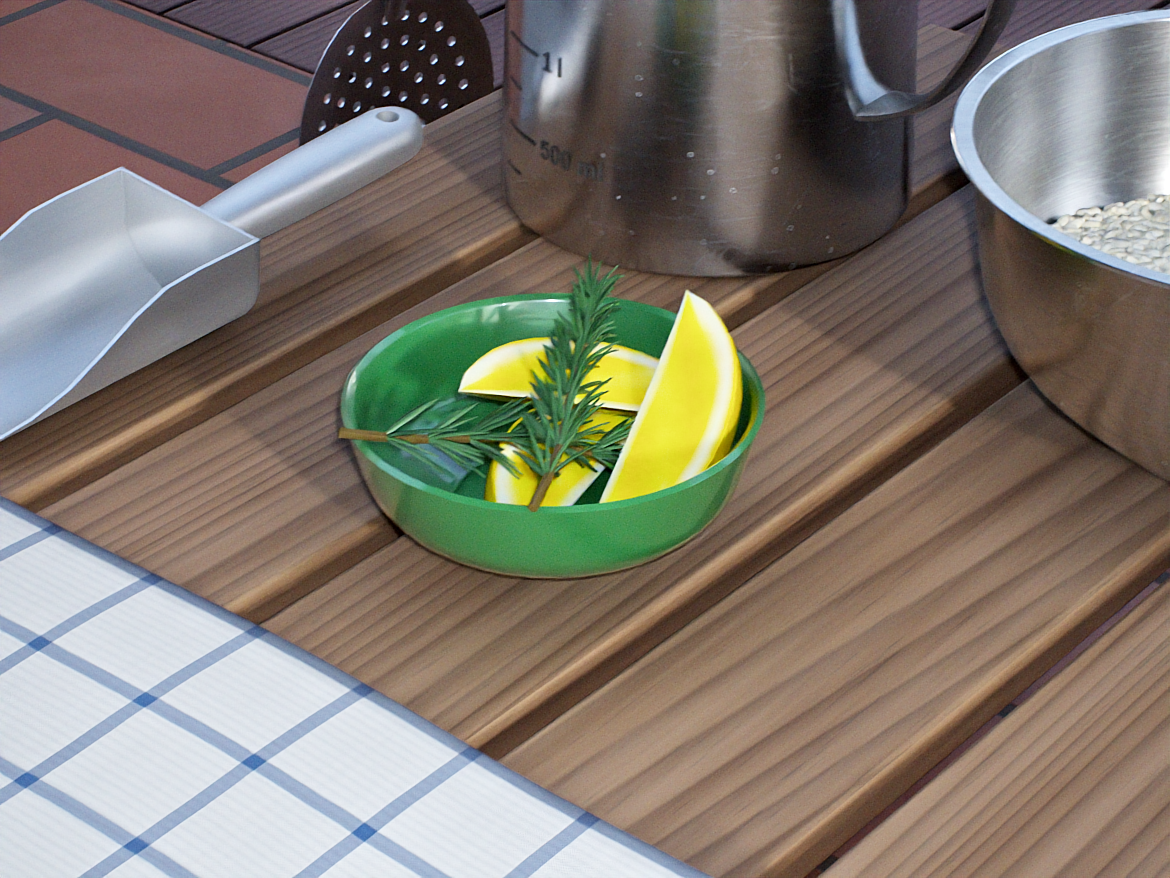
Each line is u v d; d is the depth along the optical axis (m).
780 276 0.956
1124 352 0.780
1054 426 0.871
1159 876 0.694
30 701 0.742
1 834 0.698
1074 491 0.840
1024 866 0.697
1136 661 0.768
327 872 0.684
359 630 0.780
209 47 1.657
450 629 0.780
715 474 0.770
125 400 0.883
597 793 0.720
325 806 0.704
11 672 0.752
